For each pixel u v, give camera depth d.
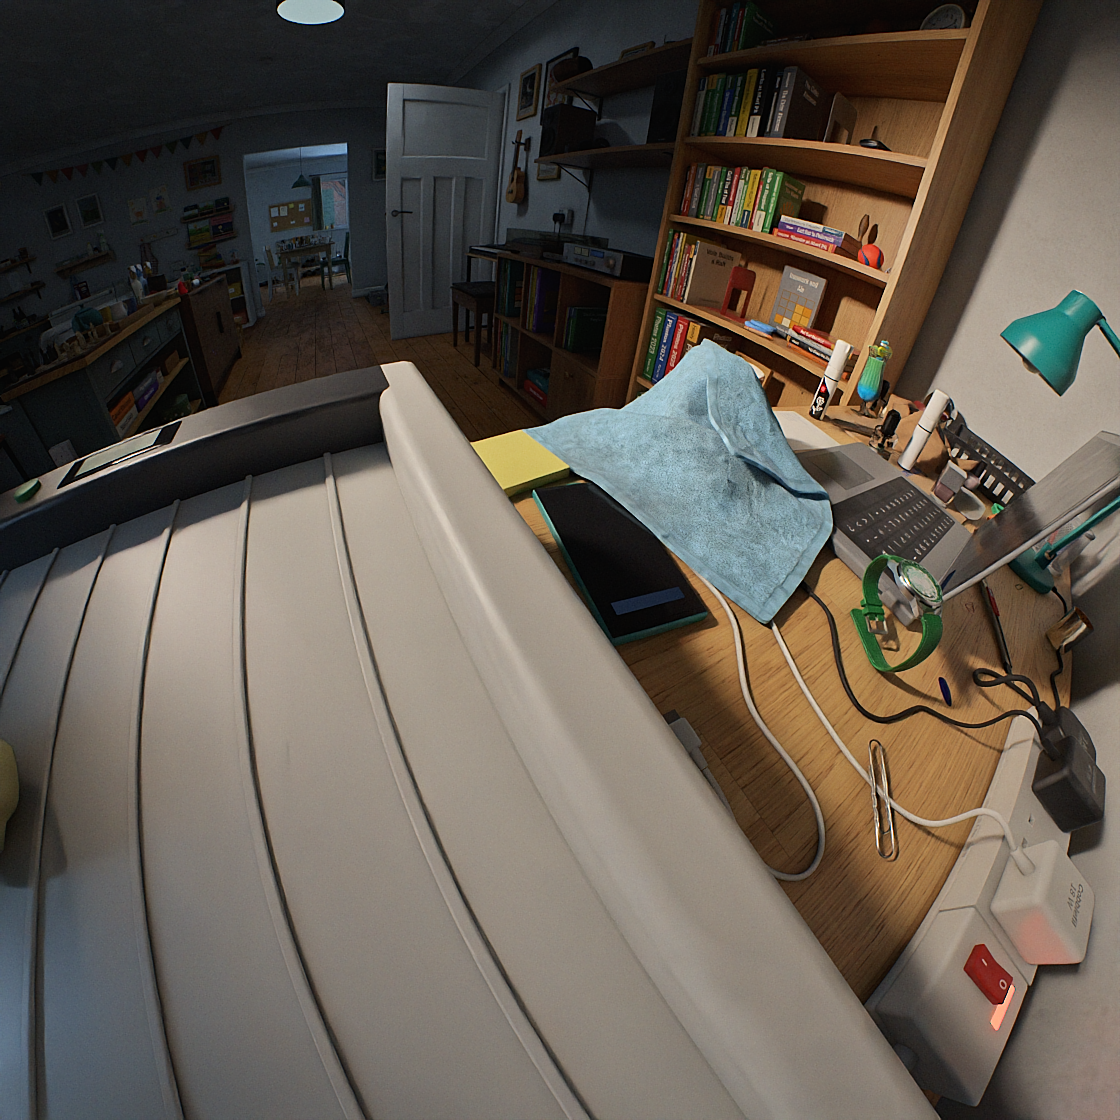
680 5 0.655
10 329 1.782
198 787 0.082
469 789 0.099
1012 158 0.314
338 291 4.729
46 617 0.102
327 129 2.564
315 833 0.083
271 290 4.697
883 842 0.157
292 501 0.170
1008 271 0.450
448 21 1.242
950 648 0.261
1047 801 0.121
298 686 0.111
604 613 0.247
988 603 0.302
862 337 0.850
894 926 0.122
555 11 1.050
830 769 0.191
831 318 0.910
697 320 1.166
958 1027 0.061
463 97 1.654
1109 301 0.288
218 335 2.027
